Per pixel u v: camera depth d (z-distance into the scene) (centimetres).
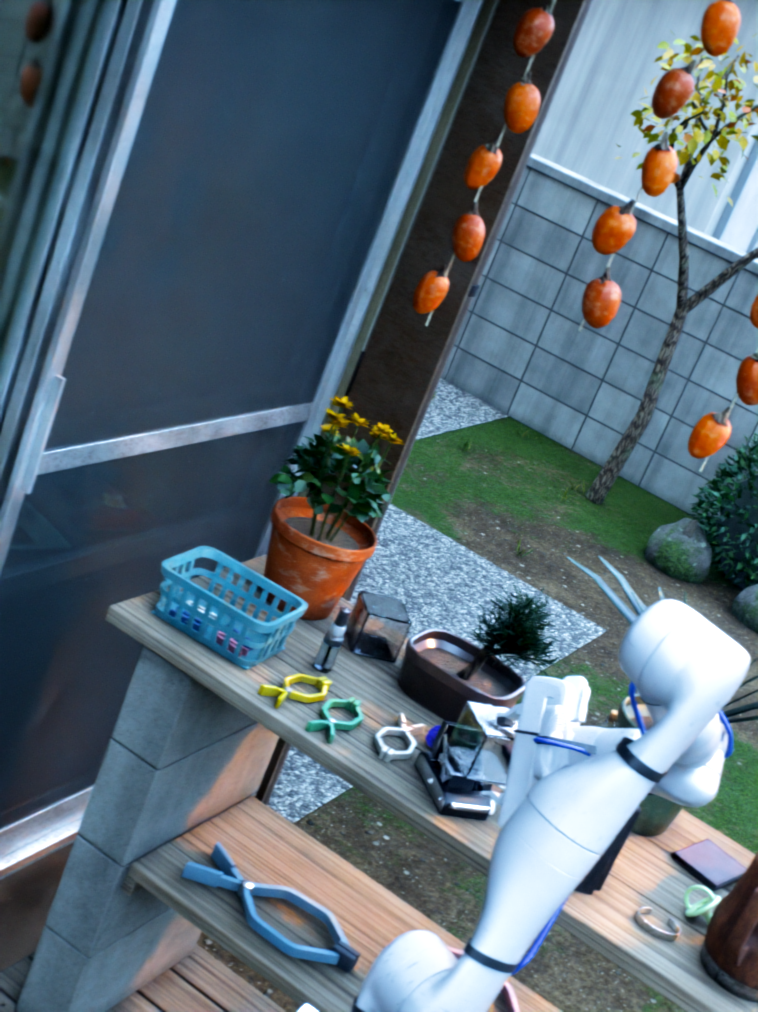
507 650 238.7
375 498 252.5
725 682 146.4
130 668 307.5
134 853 250.5
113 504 271.8
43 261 233.9
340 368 315.0
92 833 251.2
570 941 409.8
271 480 249.4
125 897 256.3
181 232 248.2
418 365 307.7
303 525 258.7
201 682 231.5
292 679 235.1
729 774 533.3
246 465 305.7
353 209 290.6
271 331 288.6
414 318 306.4
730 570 694.6
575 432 804.3
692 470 777.4
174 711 238.8
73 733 301.2
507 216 802.5
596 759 151.0
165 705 239.4
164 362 262.9
